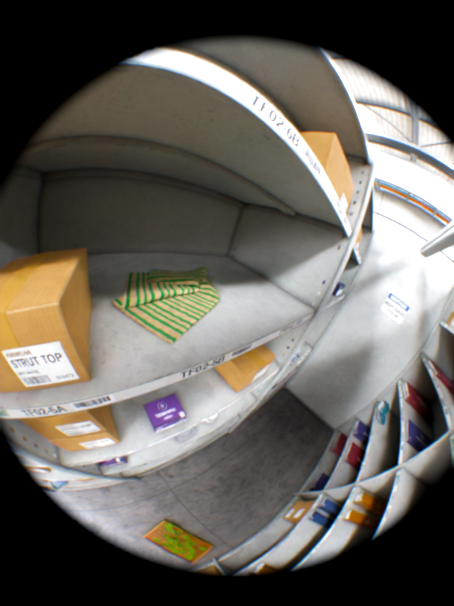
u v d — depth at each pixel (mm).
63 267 116
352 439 946
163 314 296
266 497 688
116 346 194
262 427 1398
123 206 436
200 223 717
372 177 312
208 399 504
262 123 85
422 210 535
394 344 970
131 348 204
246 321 377
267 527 361
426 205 451
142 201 478
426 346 688
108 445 223
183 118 105
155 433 331
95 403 122
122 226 480
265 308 472
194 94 57
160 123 110
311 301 614
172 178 484
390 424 756
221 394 539
